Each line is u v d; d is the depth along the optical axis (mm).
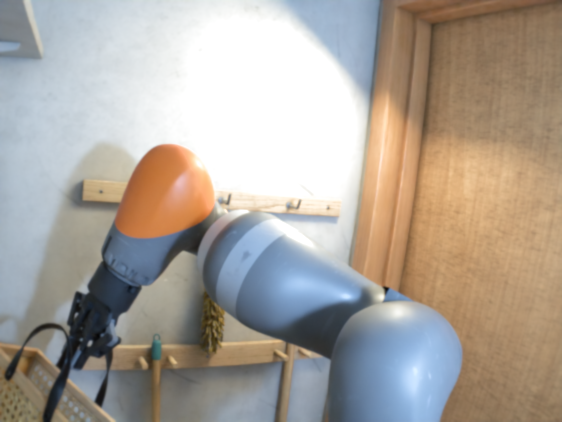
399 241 1166
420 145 1149
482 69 967
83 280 941
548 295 790
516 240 874
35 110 842
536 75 831
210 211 672
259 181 1087
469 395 941
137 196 624
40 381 766
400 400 374
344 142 1172
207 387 1112
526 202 856
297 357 1195
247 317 529
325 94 1127
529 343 817
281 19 1044
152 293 1015
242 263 522
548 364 767
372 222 1138
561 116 779
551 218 798
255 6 1011
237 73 1021
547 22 794
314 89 1111
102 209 939
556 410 730
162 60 943
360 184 1213
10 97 813
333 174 1172
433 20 1078
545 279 800
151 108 951
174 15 935
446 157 1071
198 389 1102
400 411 373
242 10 999
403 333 401
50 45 831
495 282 916
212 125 1016
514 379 837
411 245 1169
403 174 1138
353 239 1228
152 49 929
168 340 1048
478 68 978
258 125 1064
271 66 1053
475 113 989
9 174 838
